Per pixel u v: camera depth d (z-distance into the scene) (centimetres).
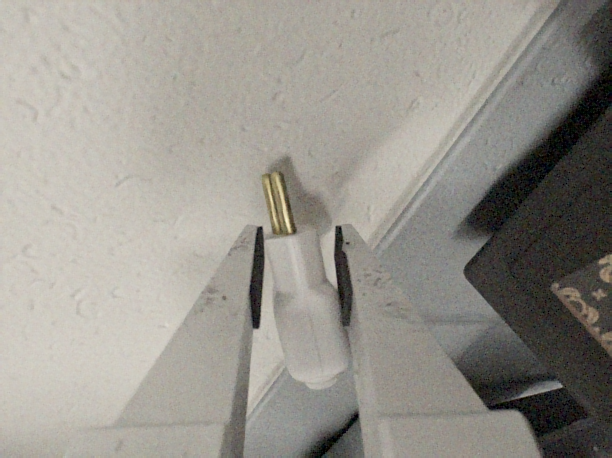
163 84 11.3
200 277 16.8
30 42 9.5
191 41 10.9
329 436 36.7
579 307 10.9
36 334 15.1
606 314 10.7
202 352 9.1
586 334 16.4
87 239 13.5
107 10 9.7
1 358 15.2
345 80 13.7
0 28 9.1
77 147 11.5
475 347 37.9
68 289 14.4
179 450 7.0
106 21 9.9
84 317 15.6
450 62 15.1
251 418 27.5
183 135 12.5
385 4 12.6
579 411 53.5
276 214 13.0
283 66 12.5
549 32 16.2
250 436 29.3
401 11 12.9
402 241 21.4
